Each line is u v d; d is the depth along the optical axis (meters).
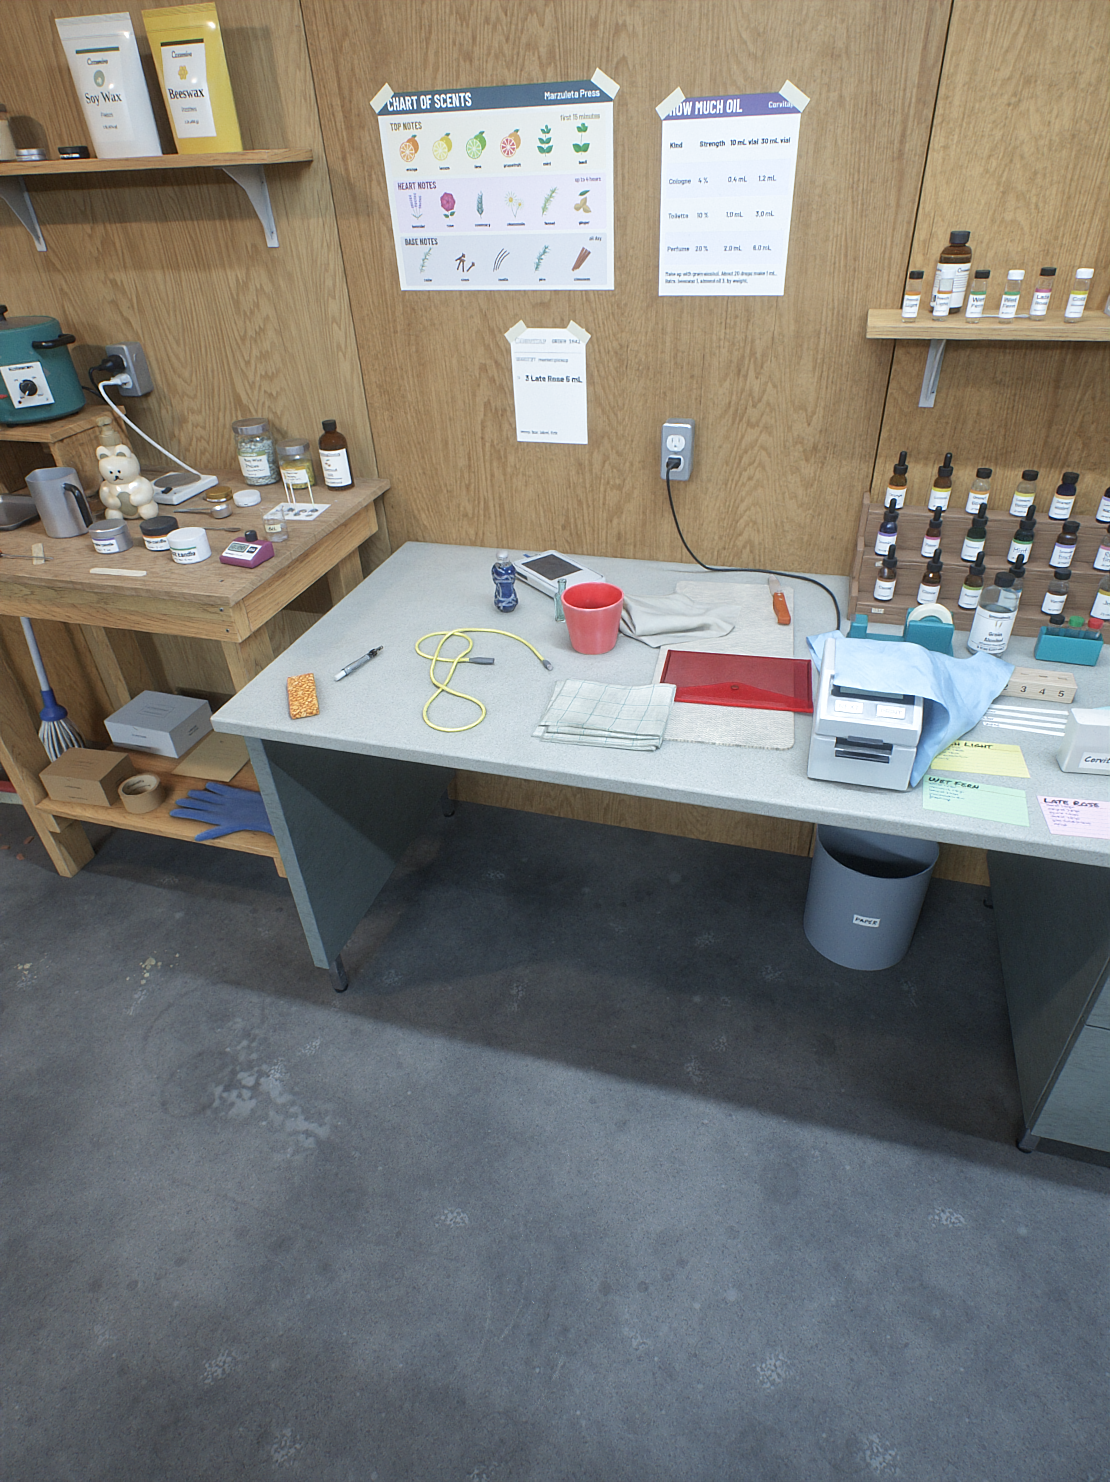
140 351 1.872
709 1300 1.343
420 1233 1.444
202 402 1.908
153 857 2.246
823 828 1.874
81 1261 1.430
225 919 2.054
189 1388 1.276
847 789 1.161
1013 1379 1.243
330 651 1.540
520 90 1.408
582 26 1.338
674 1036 1.737
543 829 2.273
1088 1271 1.354
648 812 2.212
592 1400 1.243
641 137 1.397
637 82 1.358
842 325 1.467
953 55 1.235
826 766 1.159
